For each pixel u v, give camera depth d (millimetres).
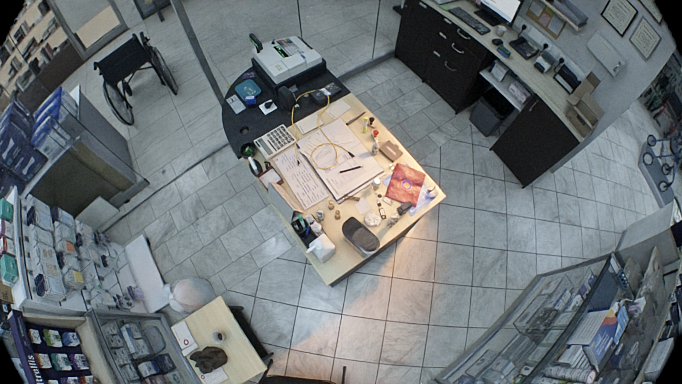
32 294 710
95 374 907
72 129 1294
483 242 2119
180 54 2938
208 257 2056
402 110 2584
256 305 1934
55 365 651
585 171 2390
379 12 3204
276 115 1640
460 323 1886
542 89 1603
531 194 2280
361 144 1547
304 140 1553
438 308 1933
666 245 1295
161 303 1798
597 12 1102
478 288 1982
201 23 3177
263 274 2021
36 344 609
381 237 1374
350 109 1658
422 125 2524
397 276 2027
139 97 2691
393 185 1461
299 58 1593
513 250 2090
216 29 3099
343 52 2879
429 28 2158
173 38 3083
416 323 1896
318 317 1913
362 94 2649
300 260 2066
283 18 3141
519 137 2016
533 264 2040
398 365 1781
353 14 3172
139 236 1986
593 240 2101
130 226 2128
